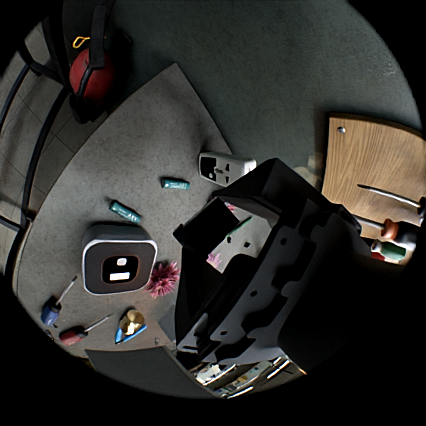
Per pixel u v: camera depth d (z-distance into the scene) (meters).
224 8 0.094
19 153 0.456
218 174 0.229
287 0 0.059
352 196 0.164
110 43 0.221
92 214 0.164
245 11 0.088
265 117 0.191
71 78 0.190
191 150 0.249
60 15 0.095
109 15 0.145
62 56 0.240
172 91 0.201
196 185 0.275
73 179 0.141
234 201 0.101
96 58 0.142
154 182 0.217
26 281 0.086
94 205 0.164
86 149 0.146
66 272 0.141
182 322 0.052
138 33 0.171
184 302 0.063
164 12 0.122
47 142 0.578
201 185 0.283
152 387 0.370
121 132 0.170
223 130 0.281
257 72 0.142
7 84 0.254
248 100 0.185
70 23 0.224
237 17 0.098
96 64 0.146
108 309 0.192
